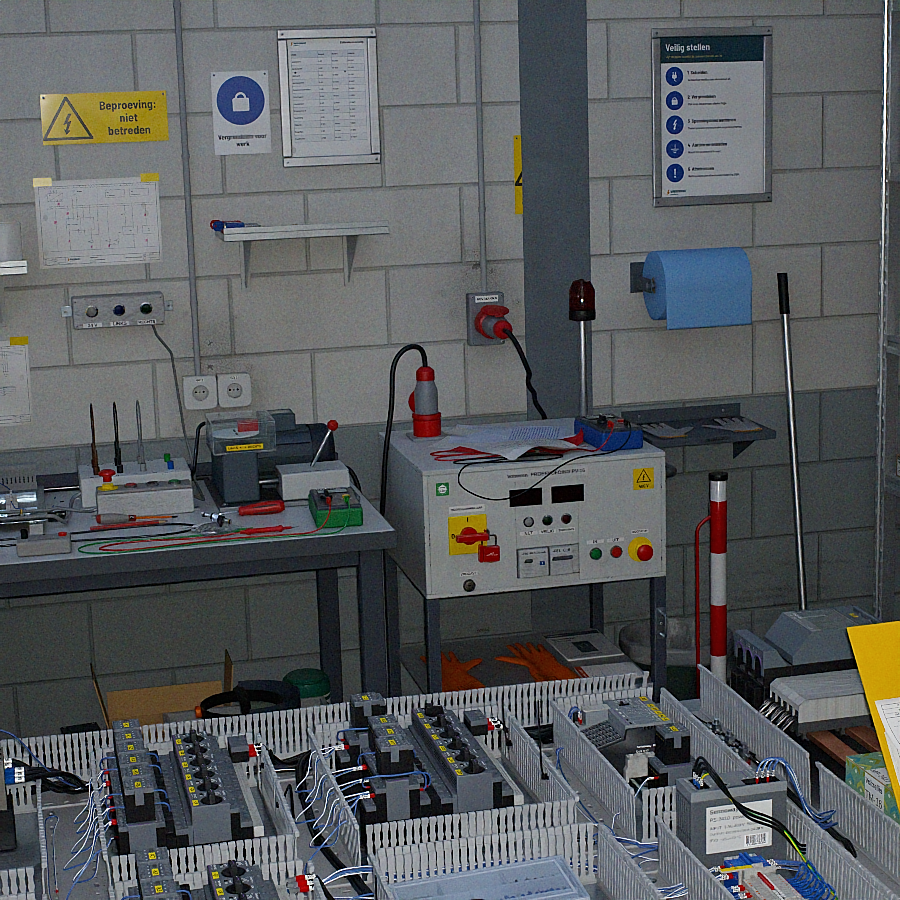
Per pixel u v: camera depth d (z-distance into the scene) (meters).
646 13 4.573
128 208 4.352
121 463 4.251
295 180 4.440
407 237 4.534
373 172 4.482
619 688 2.741
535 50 4.516
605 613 4.858
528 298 4.634
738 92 4.667
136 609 4.546
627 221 4.665
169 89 4.326
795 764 2.438
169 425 4.479
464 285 4.593
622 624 4.876
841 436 4.928
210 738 2.491
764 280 4.788
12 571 3.731
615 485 4.143
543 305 4.647
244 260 4.432
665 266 4.516
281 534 3.891
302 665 4.679
